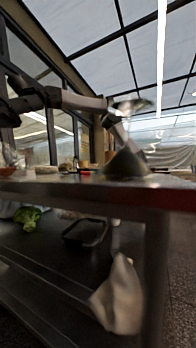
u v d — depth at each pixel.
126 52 1.584
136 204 0.138
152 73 1.917
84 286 0.291
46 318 0.420
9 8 1.056
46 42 1.406
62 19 1.248
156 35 1.377
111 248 0.432
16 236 0.525
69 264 0.361
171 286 0.634
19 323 0.489
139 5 1.129
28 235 0.532
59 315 0.428
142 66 1.792
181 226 1.307
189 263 0.788
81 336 0.373
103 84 2.189
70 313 0.434
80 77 2.004
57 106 0.461
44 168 0.868
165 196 0.123
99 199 0.160
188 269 0.741
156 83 2.086
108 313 0.232
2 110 0.341
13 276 0.593
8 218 0.697
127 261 0.320
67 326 0.397
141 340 0.208
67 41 1.462
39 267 0.351
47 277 0.317
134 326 0.212
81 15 1.212
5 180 0.261
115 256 0.333
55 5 1.142
